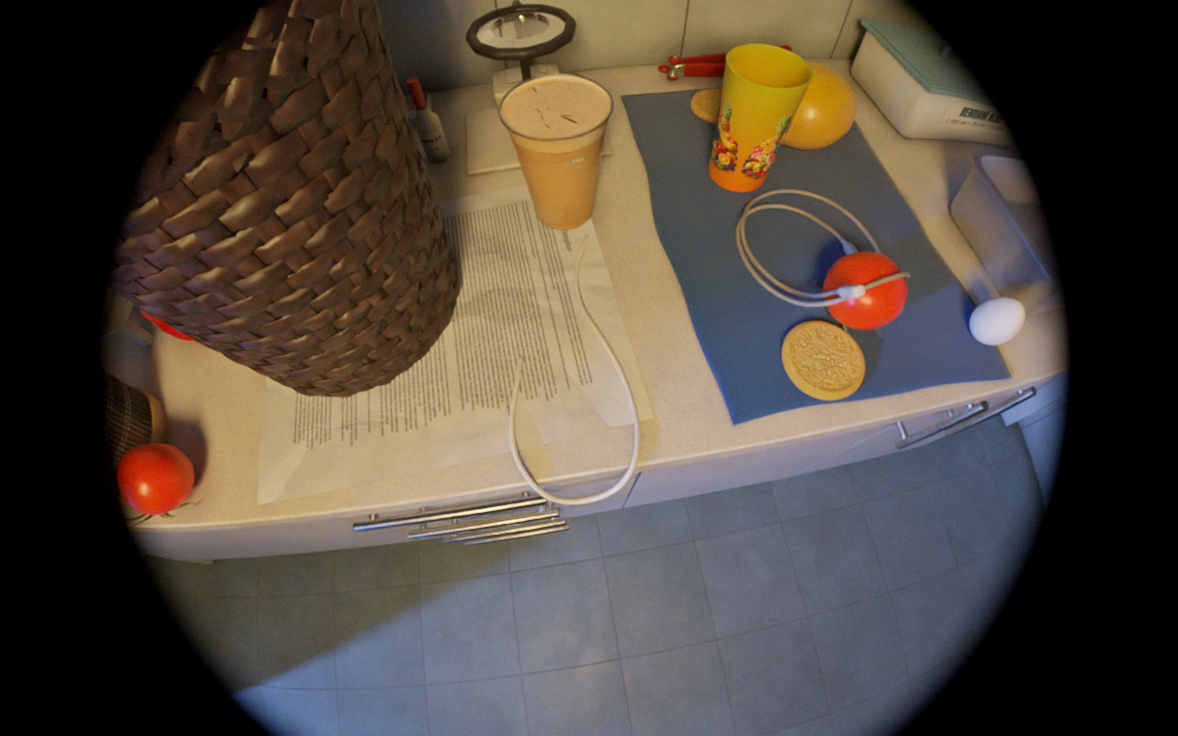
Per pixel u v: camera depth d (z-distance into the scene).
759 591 1.049
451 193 0.465
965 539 1.067
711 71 0.535
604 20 0.509
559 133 0.329
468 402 0.357
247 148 0.157
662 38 0.540
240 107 0.140
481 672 0.986
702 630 1.016
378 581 1.082
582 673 0.982
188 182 0.147
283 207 0.187
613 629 1.024
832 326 0.366
